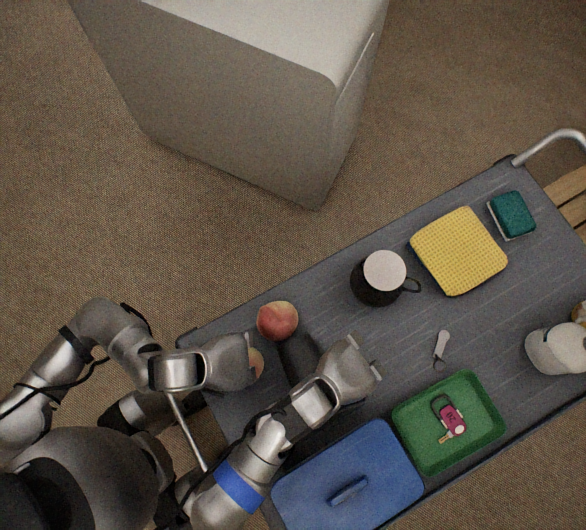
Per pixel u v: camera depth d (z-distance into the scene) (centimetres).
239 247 193.9
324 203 198.6
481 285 101.3
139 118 190.6
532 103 210.4
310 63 114.2
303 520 79.3
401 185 200.5
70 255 193.6
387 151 204.8
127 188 201.2
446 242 100.0
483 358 97.2
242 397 95.6
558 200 151.0
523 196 106.6
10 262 193.0
